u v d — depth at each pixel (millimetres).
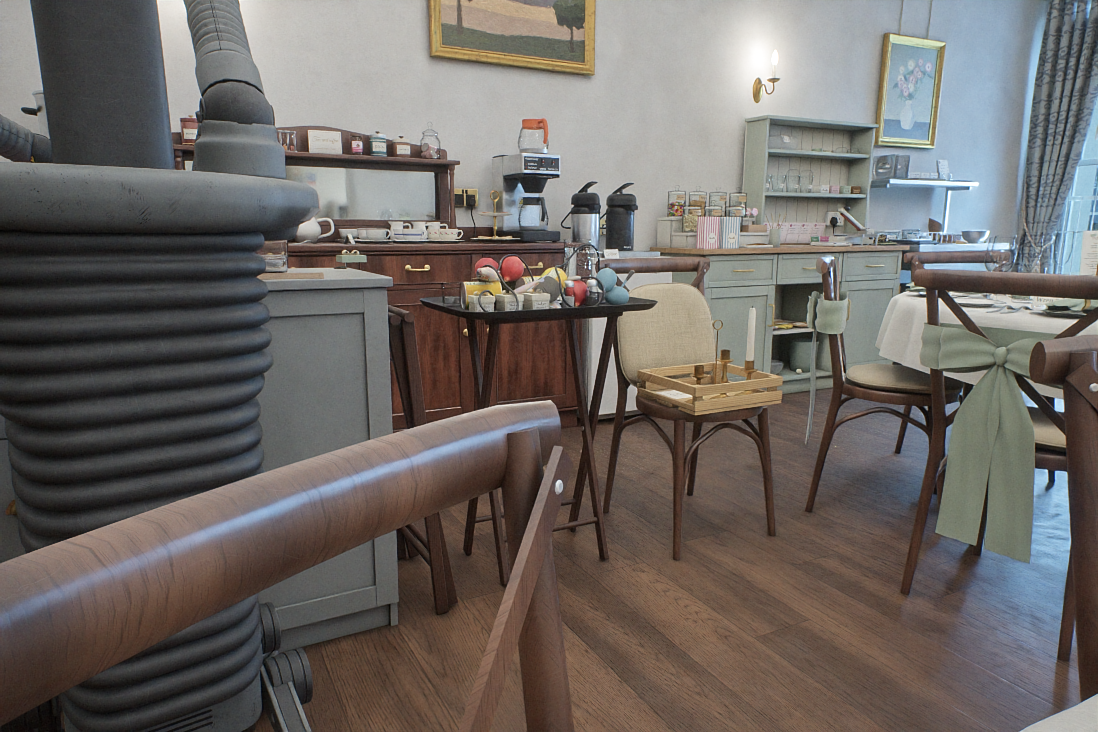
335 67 3404
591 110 4058
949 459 1895
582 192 3878
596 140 4104
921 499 2022
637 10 4092
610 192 4201
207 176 910
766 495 2413
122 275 895
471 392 3400
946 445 3454
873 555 2294
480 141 3787
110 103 913
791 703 1584
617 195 3873
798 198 4820
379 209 3543
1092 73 5404
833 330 2484
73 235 863
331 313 1656
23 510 943
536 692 437
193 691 1020
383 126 3546
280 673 1217
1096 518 717
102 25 897
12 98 2886
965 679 1678
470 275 3302
